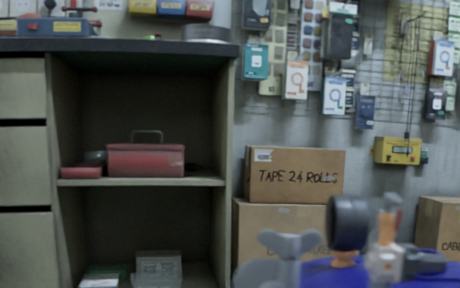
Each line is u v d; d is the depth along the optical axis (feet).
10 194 3.726
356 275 1.668
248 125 5.660
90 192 5.340
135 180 4.034
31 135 3.633
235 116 5.590
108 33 4.961
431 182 6.473
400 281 1.395
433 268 1.422
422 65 5.936
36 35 3.403
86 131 5.128
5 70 3.430
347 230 1.723
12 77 3.460
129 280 5.037
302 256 5.597
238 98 5.534
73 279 4.595
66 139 4.290
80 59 3.949
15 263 3.900
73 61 4.056
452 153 6.418
